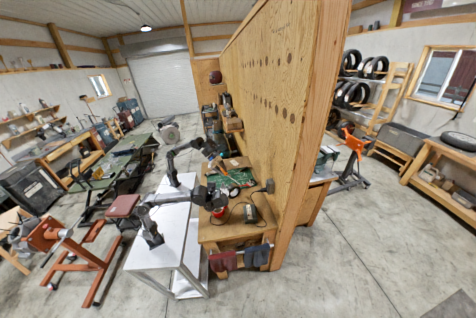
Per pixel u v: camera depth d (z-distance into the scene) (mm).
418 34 1869
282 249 1106
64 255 1465
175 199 602
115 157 2659
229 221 988
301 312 1102
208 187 678
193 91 6620
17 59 2361
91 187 1928
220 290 1303
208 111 3575
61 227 1105
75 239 1808
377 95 2809
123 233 1881
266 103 822
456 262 1130
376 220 1713
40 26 2802
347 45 3240
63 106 3287
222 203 603
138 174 2945
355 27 2917
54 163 2936
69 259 1528
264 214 1011
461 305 853
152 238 776
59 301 1194
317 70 417
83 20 3349
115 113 5384
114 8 3150
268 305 1173
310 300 1164
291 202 764
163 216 1028
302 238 1661
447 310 863
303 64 434
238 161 1602
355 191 2162
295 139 568
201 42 5807
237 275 1404
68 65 3530
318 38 368
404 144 2183
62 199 2522
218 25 5560
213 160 908
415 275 1151
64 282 1350
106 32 4630
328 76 431
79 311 1142
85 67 4081
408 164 2152
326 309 1092
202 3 3713
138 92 6216
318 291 1212
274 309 1144
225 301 1226
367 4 2621
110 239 1807
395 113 2523
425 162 2138
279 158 761
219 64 3665
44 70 2820
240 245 1416
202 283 1250
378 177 2356
